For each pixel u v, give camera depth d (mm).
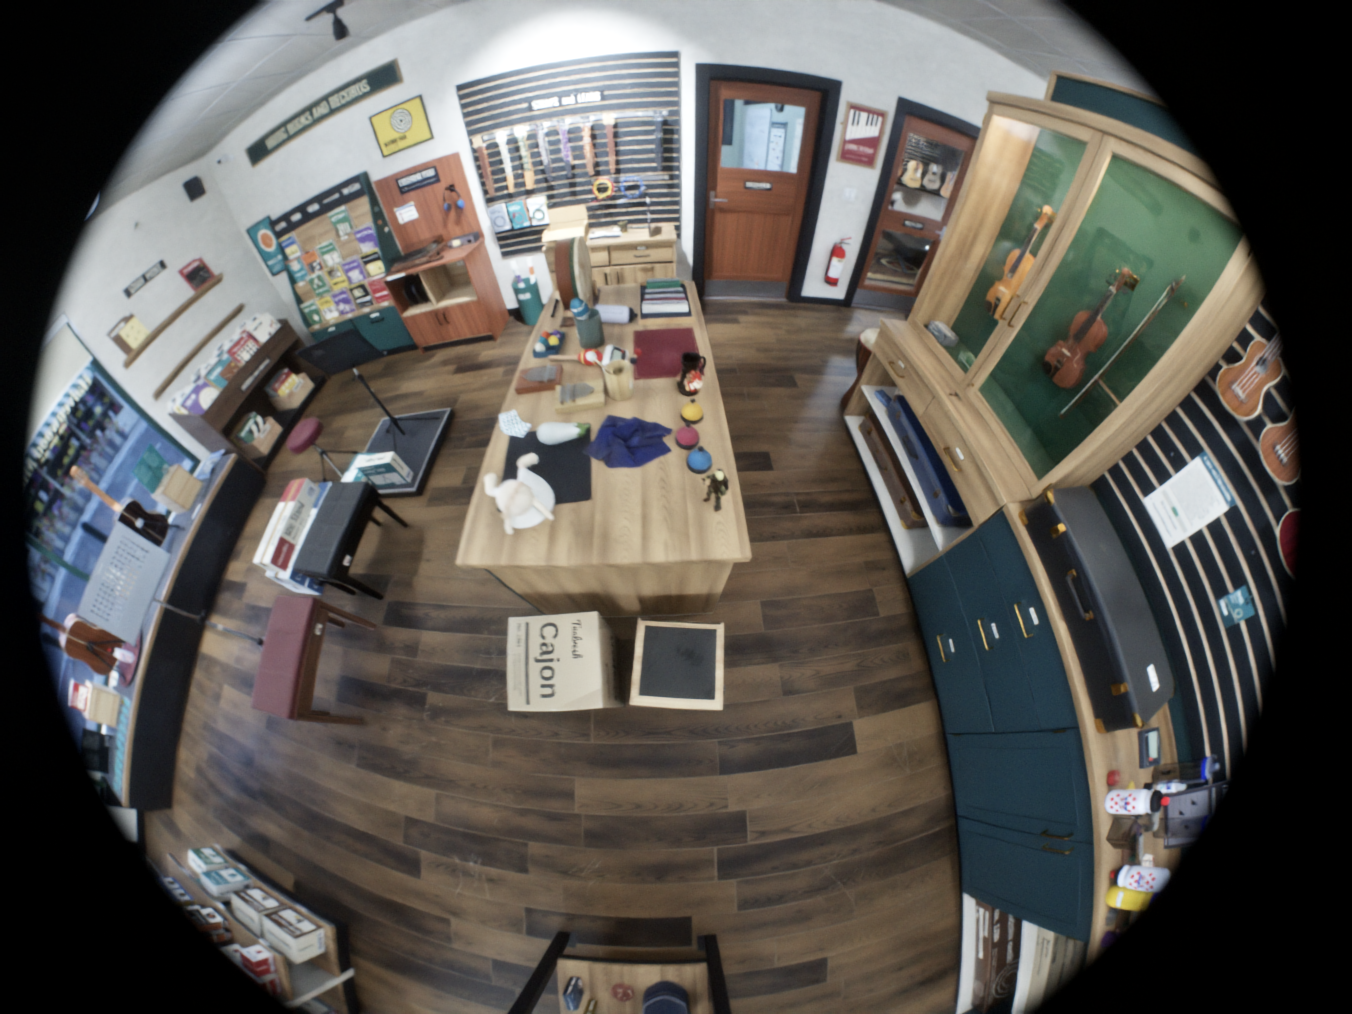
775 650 1528
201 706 1120
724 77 1622
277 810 915
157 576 709
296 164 1515
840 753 1241
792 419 2346
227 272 1749
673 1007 494
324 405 2778
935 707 1293
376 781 1135
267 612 1576
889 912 782
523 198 2355
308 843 862
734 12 1187
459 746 1283
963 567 1172
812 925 810
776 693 1418
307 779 1064
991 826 728
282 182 1584
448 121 1693
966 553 1158
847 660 1474
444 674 1471
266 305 2340
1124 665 462
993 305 1179
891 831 1007
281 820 889
